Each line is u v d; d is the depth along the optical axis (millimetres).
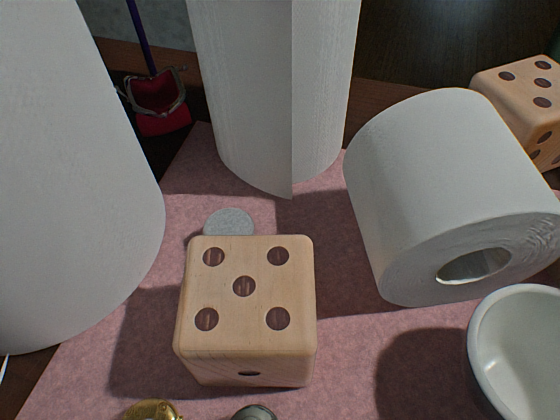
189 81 453
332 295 297
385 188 242
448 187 217
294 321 210
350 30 271
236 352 205
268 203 347
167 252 322
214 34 256
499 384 252
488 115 247
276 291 220
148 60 435
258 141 307
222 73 277
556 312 237
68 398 261
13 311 238
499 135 237
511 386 251
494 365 258
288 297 218
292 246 236
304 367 220
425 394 256
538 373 254
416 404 253
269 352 204
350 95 431
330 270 309
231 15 235
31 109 181
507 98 309
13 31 165
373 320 285
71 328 276
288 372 228
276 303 216
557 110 297
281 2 215
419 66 1656
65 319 266
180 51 487
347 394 258
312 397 257
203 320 212
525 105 301
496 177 214
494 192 209
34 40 175
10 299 229
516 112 303
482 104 254
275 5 217
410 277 245
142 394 261
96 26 897
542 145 315
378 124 263
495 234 216
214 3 237
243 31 238
